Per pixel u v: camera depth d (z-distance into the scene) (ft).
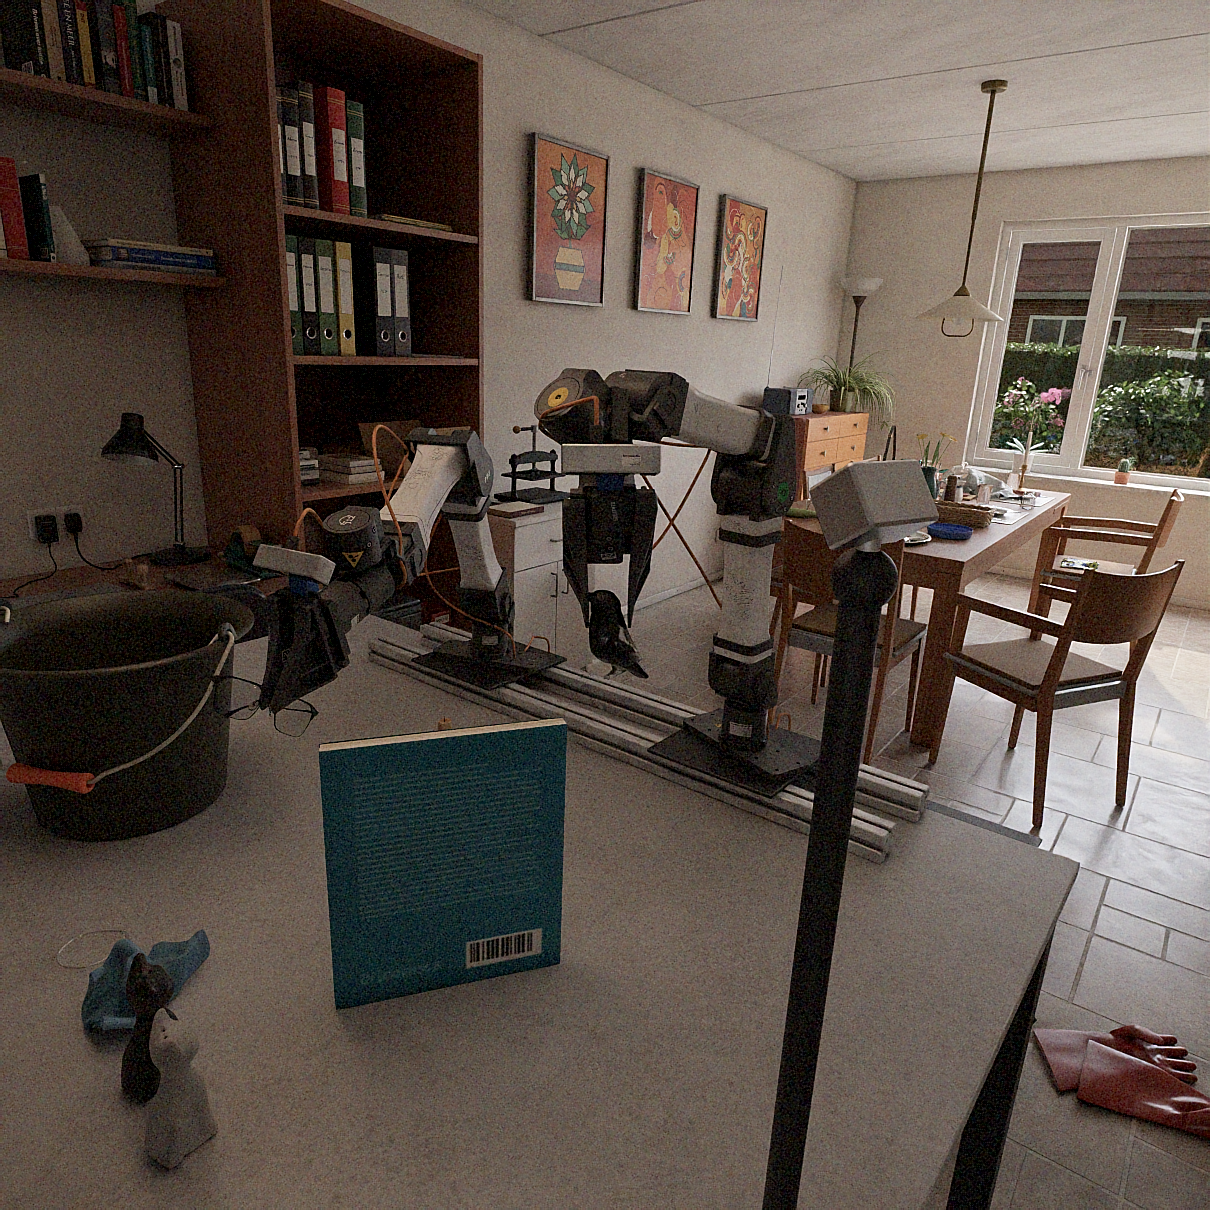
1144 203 16.997
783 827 3.656
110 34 6.891
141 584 7.426
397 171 9.608
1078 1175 5.316
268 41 6.911
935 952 2.928
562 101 11.945
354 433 10.284
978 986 2.778
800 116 14.715
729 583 3.689
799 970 1.366
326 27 7.820
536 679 5.018
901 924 3.065
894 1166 2.150
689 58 11.980
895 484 1.128
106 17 6.843
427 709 4.665
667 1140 2.195
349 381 10.076
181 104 7.417
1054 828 9.245
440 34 10.122
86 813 3.291
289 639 3.122
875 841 3.405
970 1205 3.925
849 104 13.883
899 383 20.551
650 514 2.599
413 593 11.019
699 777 3.920
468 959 2.675
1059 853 8.778
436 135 9.157
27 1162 2.069
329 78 9.095
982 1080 2.440
